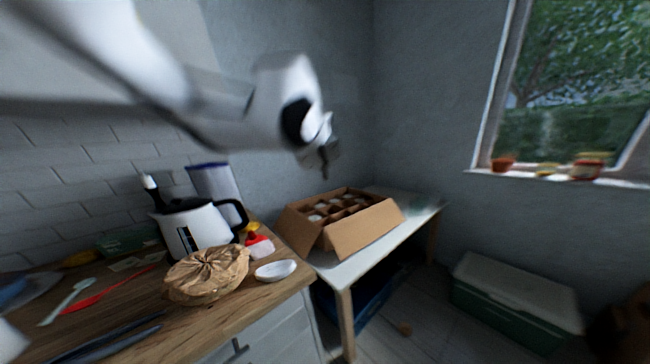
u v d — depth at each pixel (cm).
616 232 72.2
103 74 14.9
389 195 126.8
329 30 94.5
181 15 37.2
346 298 61.2
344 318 64.1
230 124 21.6
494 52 79.8
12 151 44.7
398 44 107.3
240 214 56.5
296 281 40.8
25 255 49.6
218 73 43.6
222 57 68.0
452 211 117.9
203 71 41.7
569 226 81.2
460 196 111.1
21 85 27.9
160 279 43.6
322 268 60.8
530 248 94.4
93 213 55.8
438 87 99.8
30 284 43.1
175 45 37.7
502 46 79.8
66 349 29.4
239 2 67.3
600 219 74.1
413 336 88.7
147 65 15.8
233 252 40.0
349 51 106.5
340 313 65.0
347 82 111.1
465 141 99.3
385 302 107.5
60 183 50.5
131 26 13.9
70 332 32.1
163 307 36.0
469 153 99.8
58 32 11.1
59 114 44.1
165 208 45.3
